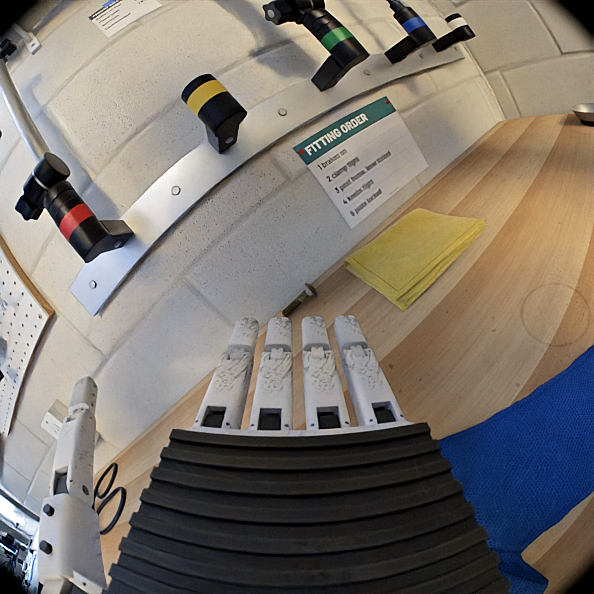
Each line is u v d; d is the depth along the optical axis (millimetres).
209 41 201
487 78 317
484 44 232
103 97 186
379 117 309
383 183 348
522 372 96
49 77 121
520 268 139
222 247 317
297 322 309
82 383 93
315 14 138
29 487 302
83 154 211
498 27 156
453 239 210
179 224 290
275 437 57
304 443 55
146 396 348
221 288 333
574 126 151
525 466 61
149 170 254
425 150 352
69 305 266
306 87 255
